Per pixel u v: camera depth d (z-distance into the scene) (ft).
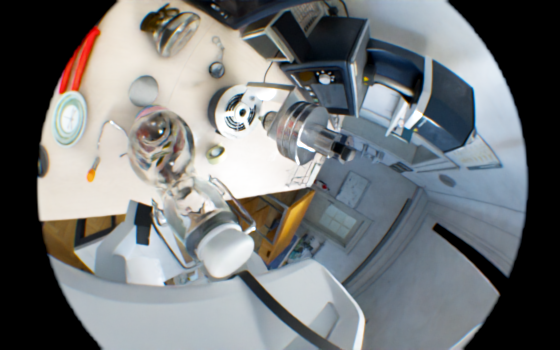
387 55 0.824
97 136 0.272
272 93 0.801
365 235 10.306
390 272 7.075
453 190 3.390
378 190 9.799
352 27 0.659
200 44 0.513
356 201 10.722
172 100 0.634
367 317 5.270
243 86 0.833
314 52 0.896
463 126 0.440
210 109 0.851
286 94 0.731
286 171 2.538
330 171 11.835
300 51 0.823
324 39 0.827
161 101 0.573
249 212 6.785
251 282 0.170
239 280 0.166
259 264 0.248
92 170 0.235
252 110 1.136
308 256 12.993
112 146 0.400
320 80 1.093
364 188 10.366
